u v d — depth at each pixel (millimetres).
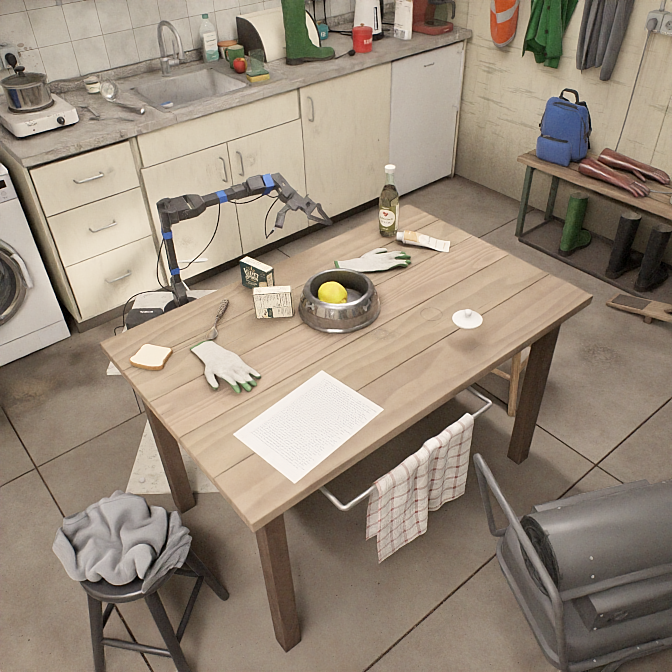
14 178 2614
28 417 2575
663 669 1746
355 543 2080
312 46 3132
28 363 2836
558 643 1442
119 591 1496
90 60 2945
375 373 1624
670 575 1572
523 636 1829
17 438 2488
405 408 1525
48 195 2504
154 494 2259
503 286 1901
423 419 2495
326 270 1858
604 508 1587
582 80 3212
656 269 3023
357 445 1440
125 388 2689
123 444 2446
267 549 1476
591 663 1579
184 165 2822
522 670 1757
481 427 2453
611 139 3225
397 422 1490
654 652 1628
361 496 1421
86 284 2797
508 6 3203
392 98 3439
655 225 2938
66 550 1495
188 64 3208
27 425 2541
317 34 3310
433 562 2018
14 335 2770
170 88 3054
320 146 3267
